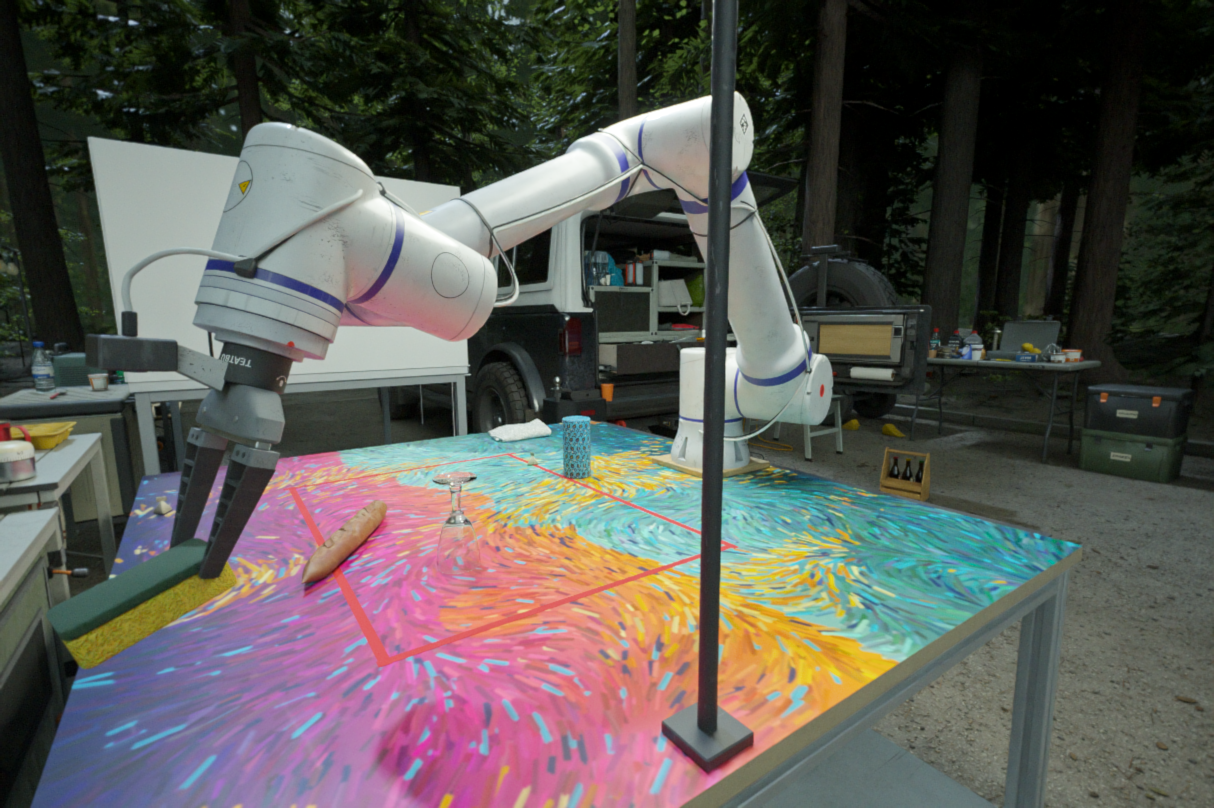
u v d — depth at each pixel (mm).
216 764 500
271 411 433
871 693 608
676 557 911
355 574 860
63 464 1116
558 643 674
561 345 3336
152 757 510
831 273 3591
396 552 939
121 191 1745
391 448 1691
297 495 1247
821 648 662
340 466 1489
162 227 1806
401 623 721
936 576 845
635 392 3673
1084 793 1380
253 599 788
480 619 728
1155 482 3874
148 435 1864
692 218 989
